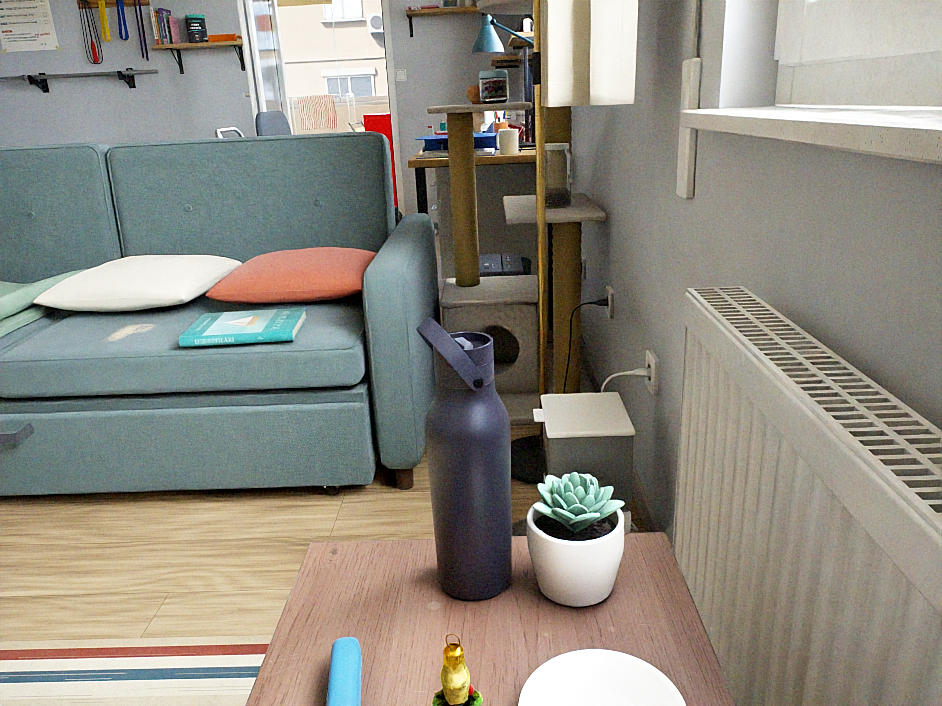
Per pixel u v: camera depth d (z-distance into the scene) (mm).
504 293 2322
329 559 698
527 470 1906
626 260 1840
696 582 896
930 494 432
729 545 760
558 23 1243
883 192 628
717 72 1064
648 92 1521
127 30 5184
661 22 1388
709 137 1114
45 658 1346
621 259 1911
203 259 2149
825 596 537
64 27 5237
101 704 1234
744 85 1052
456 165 2294
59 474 1813
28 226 2352
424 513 1770
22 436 1745
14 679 1299
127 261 2124
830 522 524
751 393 675
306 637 597
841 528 510
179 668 1306
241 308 2041
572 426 1389
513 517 1735
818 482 542
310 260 2002
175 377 1712
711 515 821
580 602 610
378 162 2286
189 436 1770
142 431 1767
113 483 1818
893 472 459
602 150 2162
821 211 746
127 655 1344
